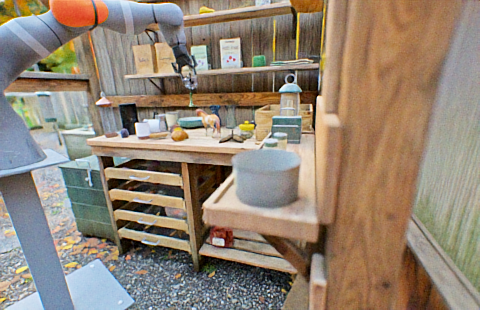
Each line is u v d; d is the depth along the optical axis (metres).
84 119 6.808
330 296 0.342
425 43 0.223
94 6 0.903
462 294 0.375
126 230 1.500
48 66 35.123
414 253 0.480
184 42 1.156
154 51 1.540
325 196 0.287
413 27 0.222
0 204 2.396
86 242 1.729
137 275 1.413
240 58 1.375
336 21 0.296
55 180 3.007
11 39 0.835
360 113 0.257
